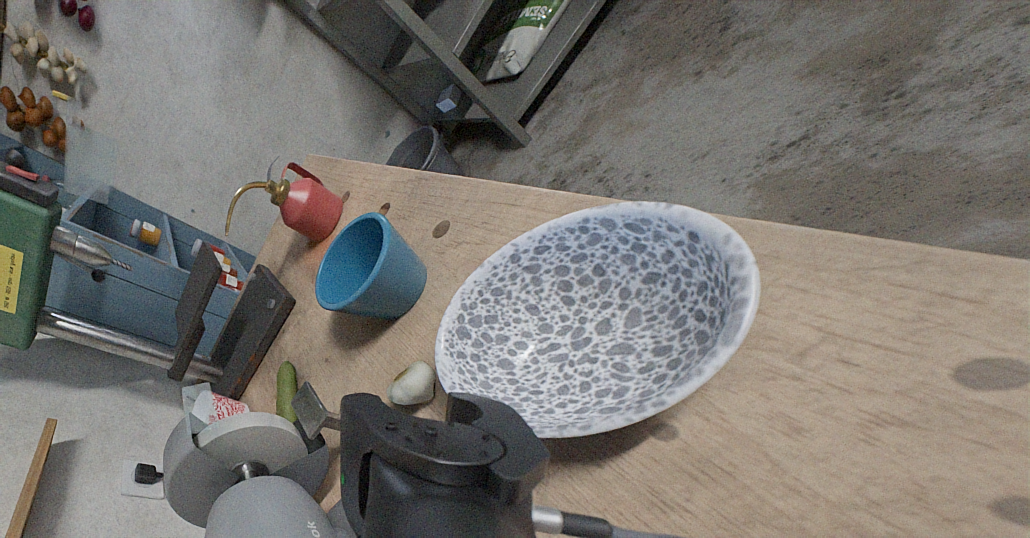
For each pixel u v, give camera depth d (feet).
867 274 0.533
